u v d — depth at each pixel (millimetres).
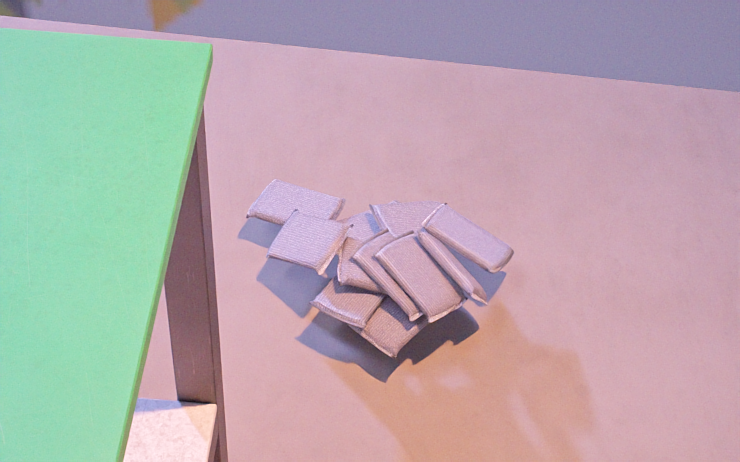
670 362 1904
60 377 962
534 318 1949
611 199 2116
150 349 1889
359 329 1840
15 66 1185
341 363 1884
